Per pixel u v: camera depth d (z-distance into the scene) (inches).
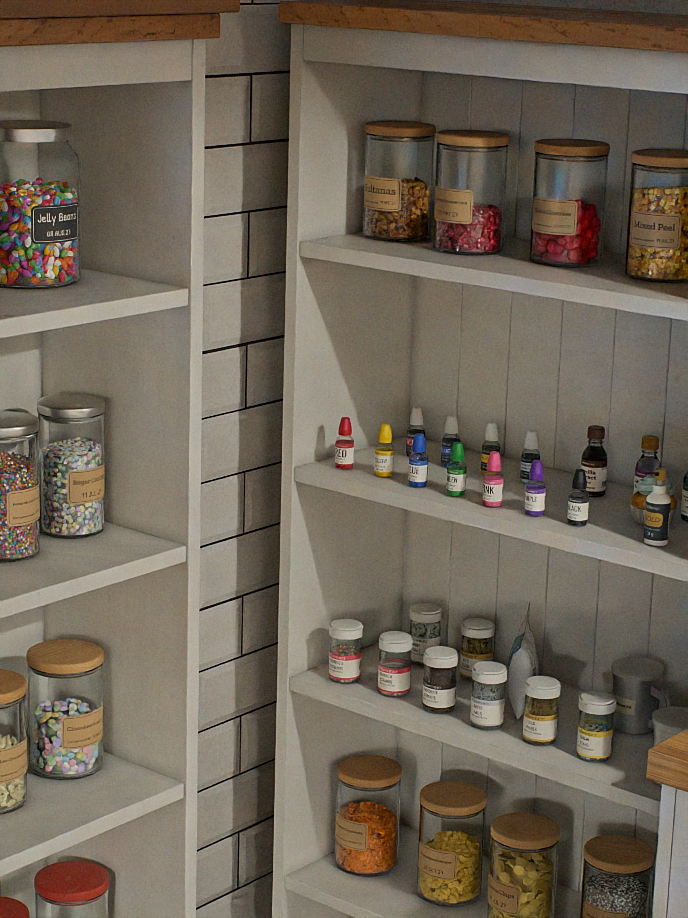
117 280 102.05
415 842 130.93
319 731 125.90
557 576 121.78
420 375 125.77
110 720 110.26
